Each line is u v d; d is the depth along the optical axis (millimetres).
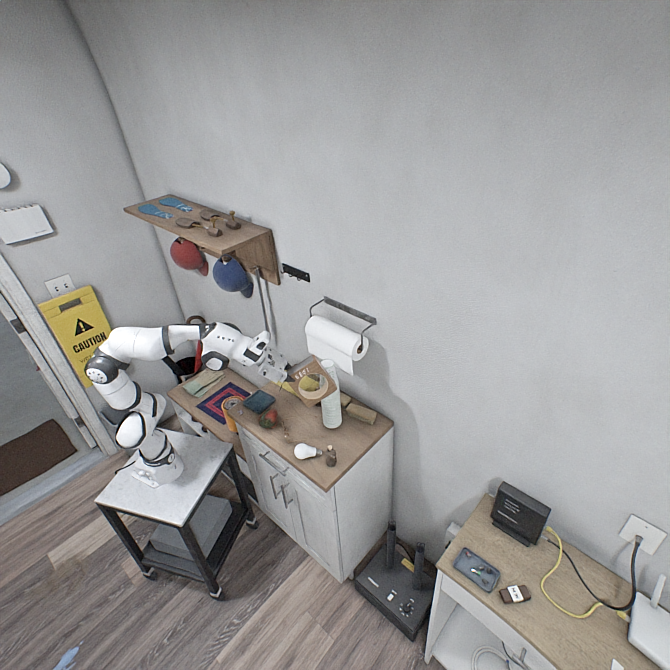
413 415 1723
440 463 1756
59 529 2494
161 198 2155
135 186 2382
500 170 1029
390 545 1963
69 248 2253
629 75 808
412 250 1322
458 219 1166
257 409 1926
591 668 1192
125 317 2620
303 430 1816
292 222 1652
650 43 784
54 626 2134
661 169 833
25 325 2245
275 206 1676
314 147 1393
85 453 2923
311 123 1353
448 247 1230
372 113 1189
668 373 996
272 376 1400
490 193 1072
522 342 1217
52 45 1971
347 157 1321
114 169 2273
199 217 1913
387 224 1340
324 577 2191
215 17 1416
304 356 2088
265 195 1685
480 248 1163
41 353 2406
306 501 1885
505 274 1150
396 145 1186
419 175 1183
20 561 2385
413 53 1035
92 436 2825
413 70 1055
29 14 1919
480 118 1002
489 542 1435
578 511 1379
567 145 910
